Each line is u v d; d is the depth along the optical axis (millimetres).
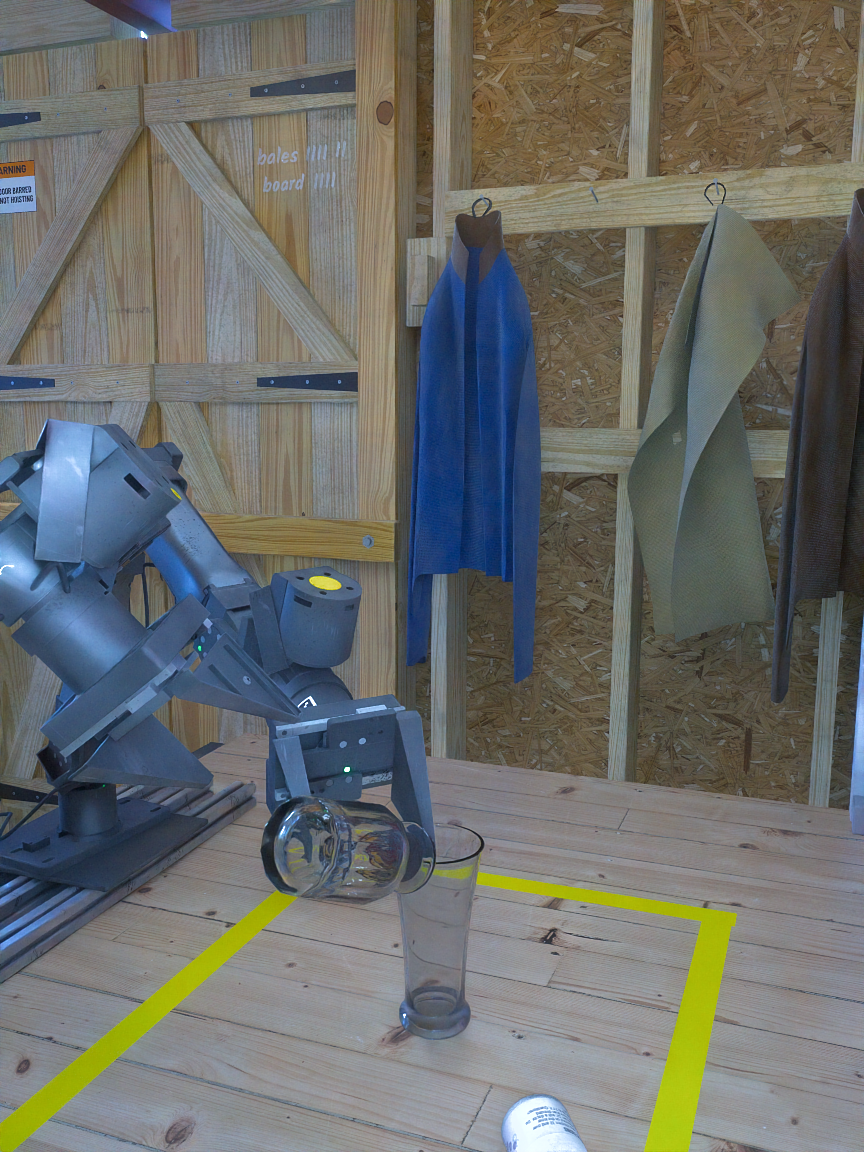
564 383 2298
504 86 2247
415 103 2312
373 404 2294
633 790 1414
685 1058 835
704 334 1906
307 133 2305
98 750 644
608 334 2249
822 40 2021
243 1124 757
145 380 2519
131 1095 788
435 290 2119
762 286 1910
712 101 2106
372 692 2403
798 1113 771
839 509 1929
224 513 2438
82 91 2484
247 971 960
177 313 2485
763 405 2160
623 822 1306
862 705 1285
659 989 934
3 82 2560
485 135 2277
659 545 2113
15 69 2541
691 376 1936
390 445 2295
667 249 2180
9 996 918
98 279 2548
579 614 2366
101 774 644
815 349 1858
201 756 1552
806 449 1889
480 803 1366
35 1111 770
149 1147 733
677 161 2147
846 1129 754
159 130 2404
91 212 2506
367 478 2326
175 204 2442
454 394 2156
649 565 2128
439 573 2202
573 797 1388
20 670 2823
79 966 968
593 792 1406
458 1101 783
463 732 2490
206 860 1193
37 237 2592
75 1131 749
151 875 1144
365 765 796
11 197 2601
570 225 2086
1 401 2708
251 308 2414
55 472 578
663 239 2179
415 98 2310
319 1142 739
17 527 597
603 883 1139
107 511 590
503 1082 805
